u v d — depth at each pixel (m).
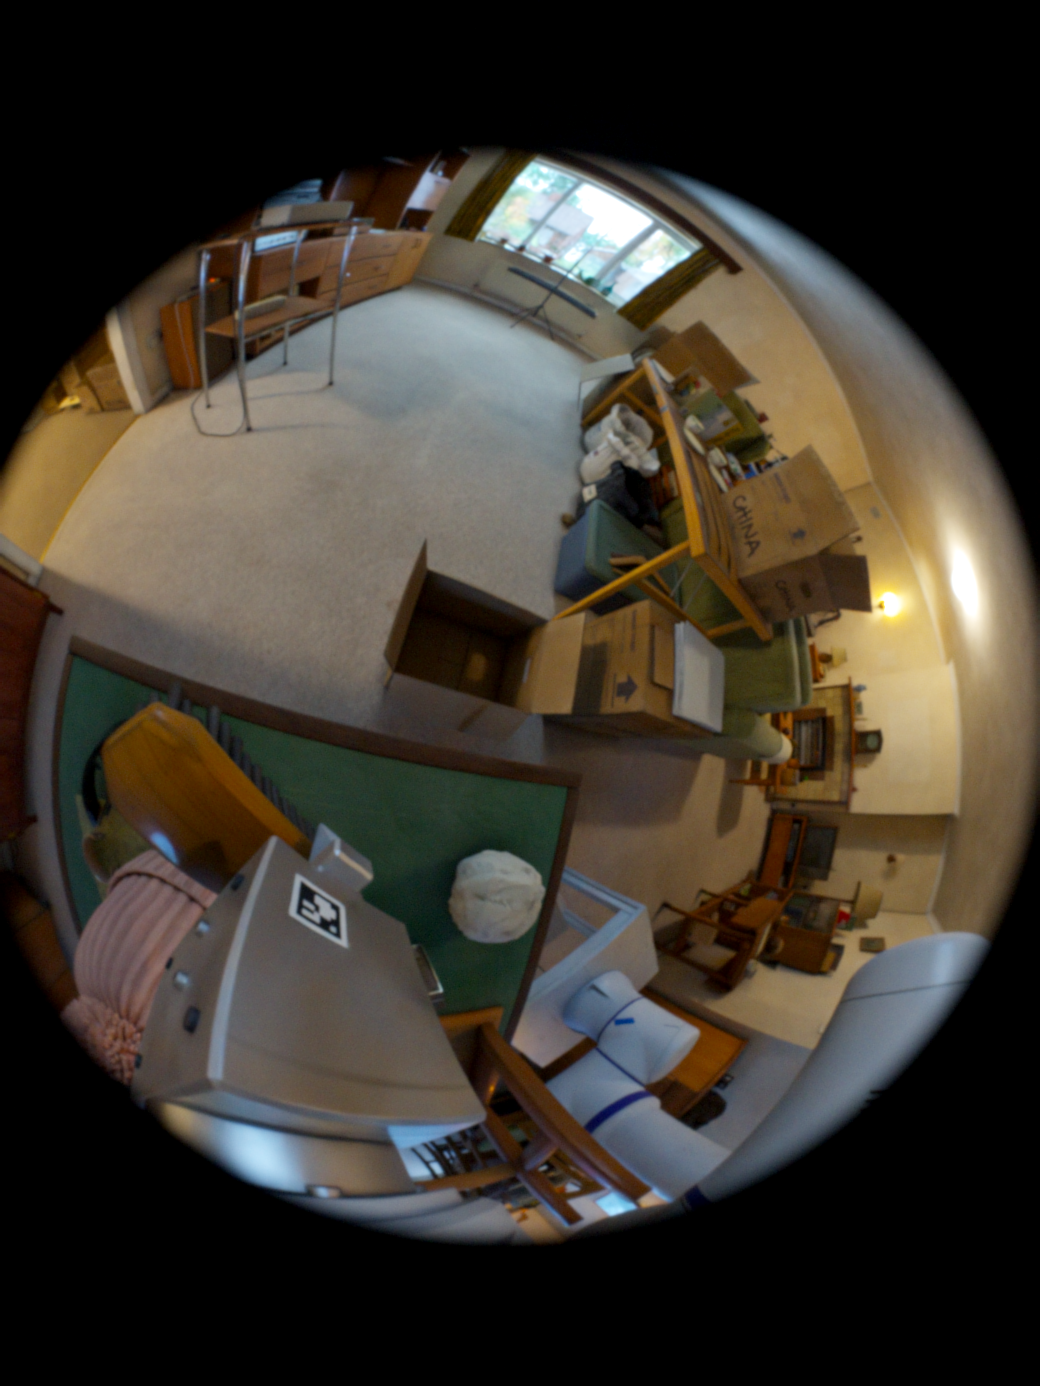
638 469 1.258
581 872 1.251
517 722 0.890
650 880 1.478
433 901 0.312
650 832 1.486
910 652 1.362
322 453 0.879
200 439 0.589
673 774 1.610
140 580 0.534
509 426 1.327
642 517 1.182
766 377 1.347
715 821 1.867
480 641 1.115
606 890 0.714
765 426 1.998
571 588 1.246
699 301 0.861
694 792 1.720
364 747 0.299
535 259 0.871
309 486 0.860
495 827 0.358
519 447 1.335
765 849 2.583
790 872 2.251
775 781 1.618
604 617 1.022
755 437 1.423
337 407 0.898
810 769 2.306
